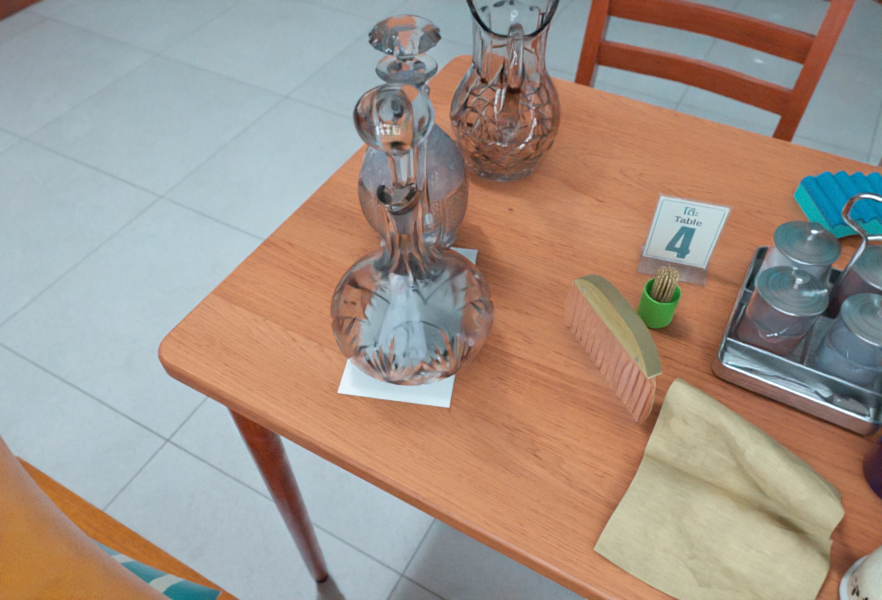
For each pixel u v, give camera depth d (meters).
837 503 0.540
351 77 2.433
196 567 1.310
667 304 0.695
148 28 2.678
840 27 1.061
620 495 0.606
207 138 2.205
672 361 0.700
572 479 0.616
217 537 1.347
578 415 0.659
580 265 0.789
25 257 1.860
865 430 0.633
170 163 2.122
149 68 2.485
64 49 2.579
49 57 2.542
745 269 0.783
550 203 0.860
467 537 1.343
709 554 0.569
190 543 1.340
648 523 0.573
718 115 2.259
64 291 1.777
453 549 1.327
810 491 0.545
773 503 0.593
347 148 2.163
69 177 2.082
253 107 2.316
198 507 1.388
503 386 0.682
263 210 1.976
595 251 0.804
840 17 1.054
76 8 2.791
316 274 0.784
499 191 0.876
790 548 0.558
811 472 0.565
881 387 0.669
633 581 0.557
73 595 0.678
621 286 0.768
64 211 1.981
